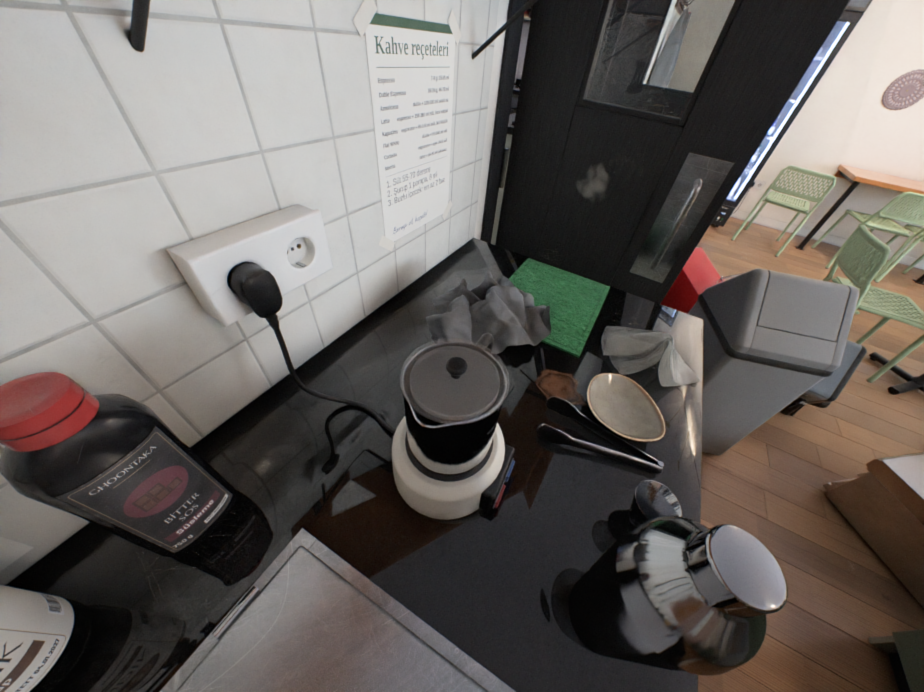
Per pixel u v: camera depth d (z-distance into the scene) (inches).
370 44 15.75
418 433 11.14
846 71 118.21
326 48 14.07
